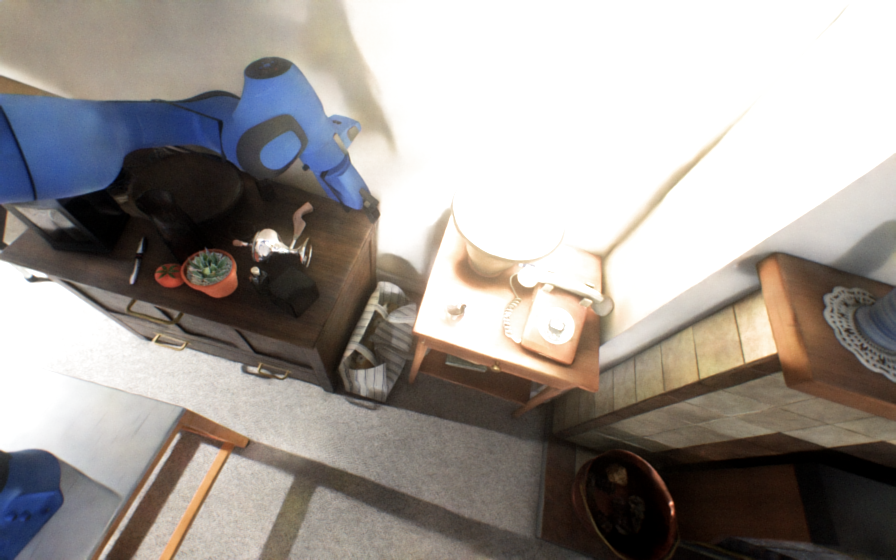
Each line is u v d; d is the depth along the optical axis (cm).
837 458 116.7
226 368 136.7
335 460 127.0
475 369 130.9
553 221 76.3
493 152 70.0
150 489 116.5
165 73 102.6
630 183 92.7
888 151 46.4
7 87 103.8
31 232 93.6
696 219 78.0
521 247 78.1
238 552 112.1
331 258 102.6
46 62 110.8
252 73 55.8
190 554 110.5
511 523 126.0
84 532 71.1
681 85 72.8
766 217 60.9
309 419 132.1
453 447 134.6
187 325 110.5
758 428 85.3
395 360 133.8
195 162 105.6
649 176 89.9
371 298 133.7
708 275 69.4
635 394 94.8
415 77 84.4
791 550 99.0
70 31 99.7
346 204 80.5
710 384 74.6
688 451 110.6
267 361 120.9
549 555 123.3
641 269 92.8
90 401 81.7
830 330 54.3
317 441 129.1
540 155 72.5
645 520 120.6
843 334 54.1
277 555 113.0
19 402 79.8
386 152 104.2
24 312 136.8
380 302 149.5
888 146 46.5
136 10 89.9
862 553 81.3
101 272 91.2
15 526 68.1
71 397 81.6
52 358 130.7
